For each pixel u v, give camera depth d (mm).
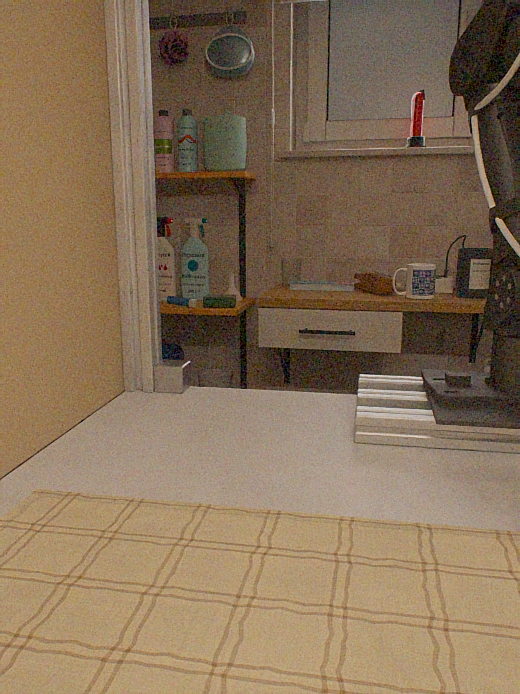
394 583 369
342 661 305
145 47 702
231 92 1987
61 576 377
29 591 362
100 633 326
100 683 291
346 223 1999
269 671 298
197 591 362
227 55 1915
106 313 715
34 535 426
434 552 403
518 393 601
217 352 2195
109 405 718
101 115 683
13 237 524
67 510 461
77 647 315
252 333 2151
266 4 1907
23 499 479
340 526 437
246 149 1933
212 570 383
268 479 517
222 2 1933
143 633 326
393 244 1982
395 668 300
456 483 508
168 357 2005
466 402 599
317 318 1725
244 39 1888
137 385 780
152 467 542
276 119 1976
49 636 324
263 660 306
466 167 1885
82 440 607
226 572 381
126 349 762
